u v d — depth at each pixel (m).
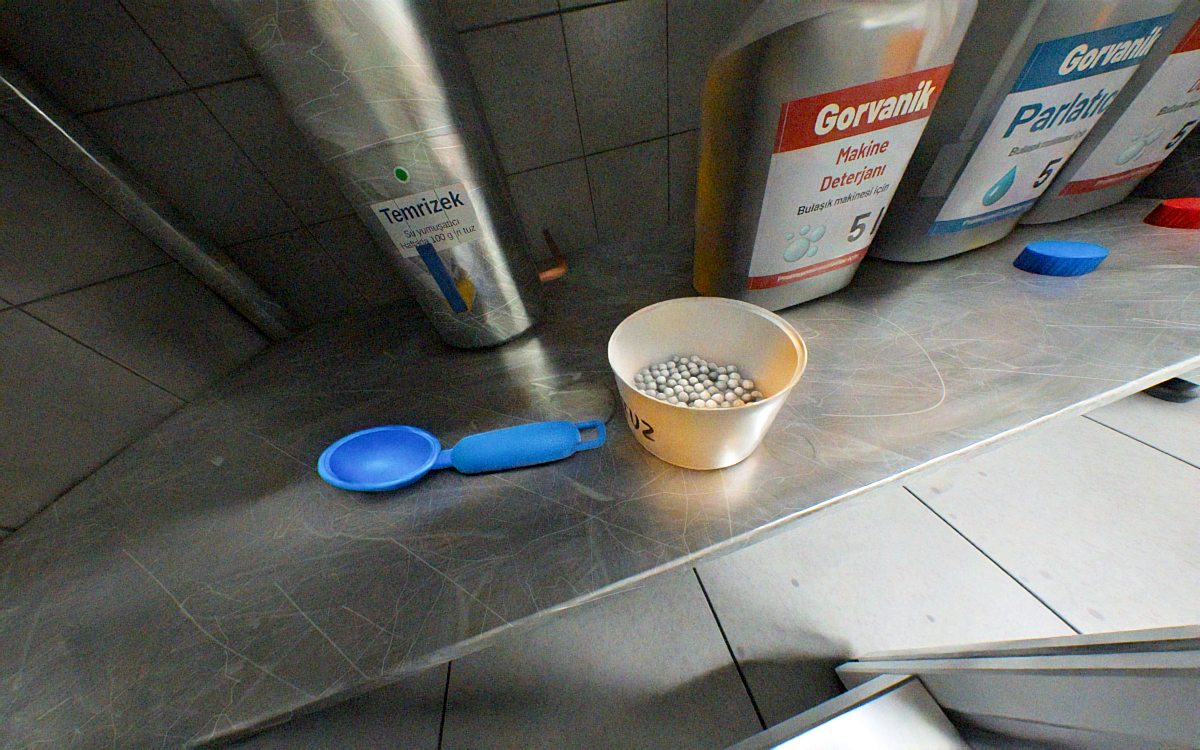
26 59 0.352
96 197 0.404
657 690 0.252
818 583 0.285
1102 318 0.213
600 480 0.191
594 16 0.452
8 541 0.258
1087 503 0.290
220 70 0.395
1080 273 0.253
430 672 0.291
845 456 0.171
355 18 0.179
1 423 0.291
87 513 0.267
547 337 0.356
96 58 0.364
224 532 0.218
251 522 0.221
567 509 0.180
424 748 0.252
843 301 0.294
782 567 0.301
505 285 0.320
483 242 0.285
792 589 0.286
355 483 0.184
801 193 0.223
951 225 0.291
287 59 0.184
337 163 0.227
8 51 0.325
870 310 0.274
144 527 0.238
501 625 0.140
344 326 0.544
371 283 0.613
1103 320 0.211
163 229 0.425
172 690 0.146
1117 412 0.352
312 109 0.202
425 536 0.184
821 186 0.222
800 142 0.201
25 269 0.331
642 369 0.247
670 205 0.671
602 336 0.333
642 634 0.282
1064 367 0.188
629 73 0.506
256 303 0.517
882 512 0.321
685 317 0.228
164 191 0.453
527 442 0.196
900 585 0.272
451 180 0.246
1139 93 0.257
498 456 0.195
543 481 0.199
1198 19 0.226
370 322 0.532
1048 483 0.310
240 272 0.505
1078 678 0.091
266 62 0.190
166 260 0.460
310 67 0.186
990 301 0.251
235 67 0.397
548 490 0.192
